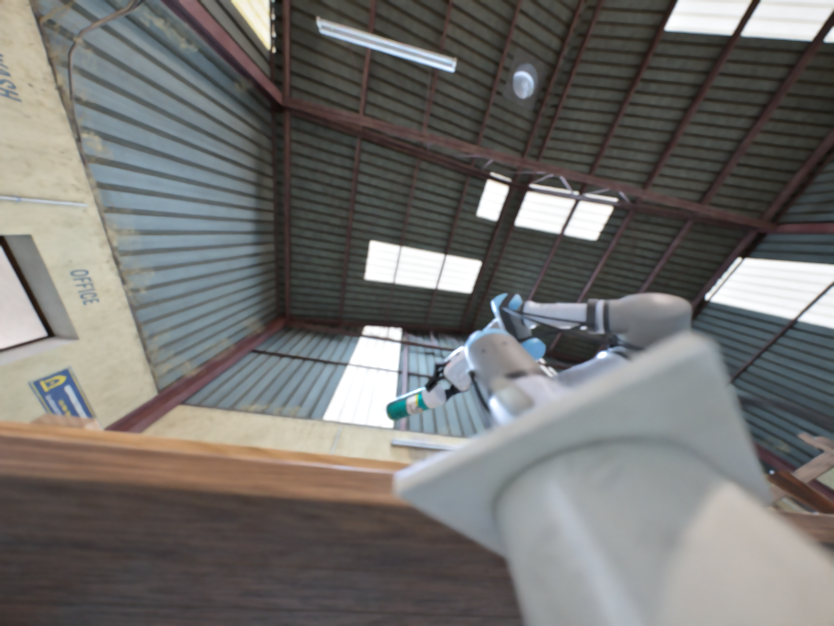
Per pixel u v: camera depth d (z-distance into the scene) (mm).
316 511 230
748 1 3385
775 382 3771
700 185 4215
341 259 4611
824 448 1652
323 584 312
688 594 76
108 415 1982
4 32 1158
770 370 3846
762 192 4075
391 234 4622
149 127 1924
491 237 5248
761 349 3967
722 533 86
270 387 3064
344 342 4577
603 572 89
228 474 225
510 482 140
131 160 1836
